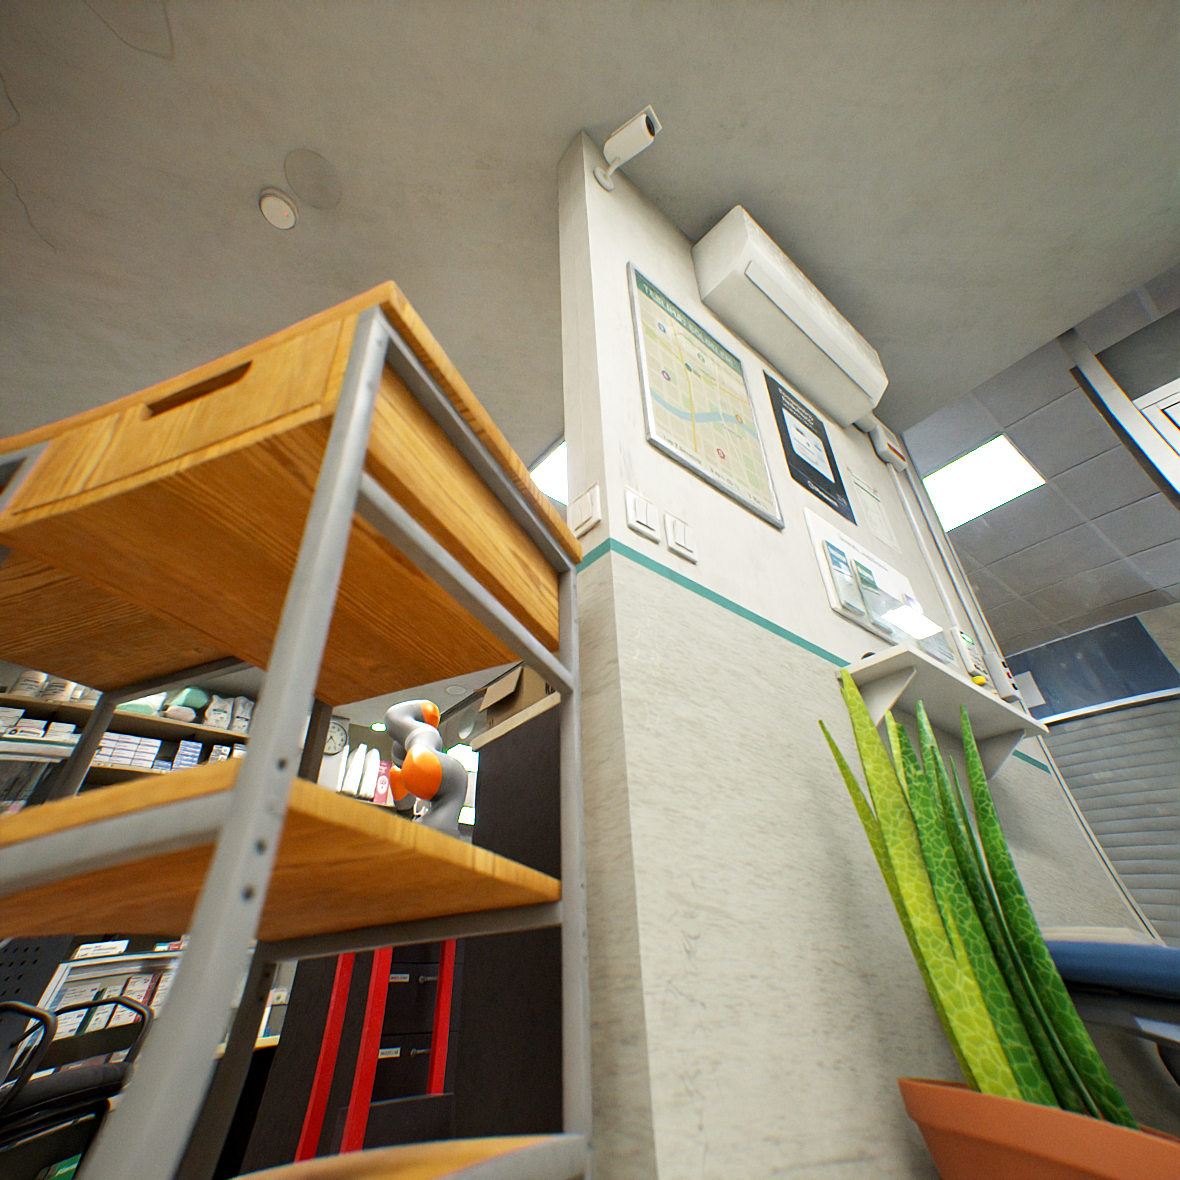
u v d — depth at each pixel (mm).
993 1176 818
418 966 2316
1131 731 4991
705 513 1468
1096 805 4980
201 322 2537
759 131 2085
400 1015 2216
